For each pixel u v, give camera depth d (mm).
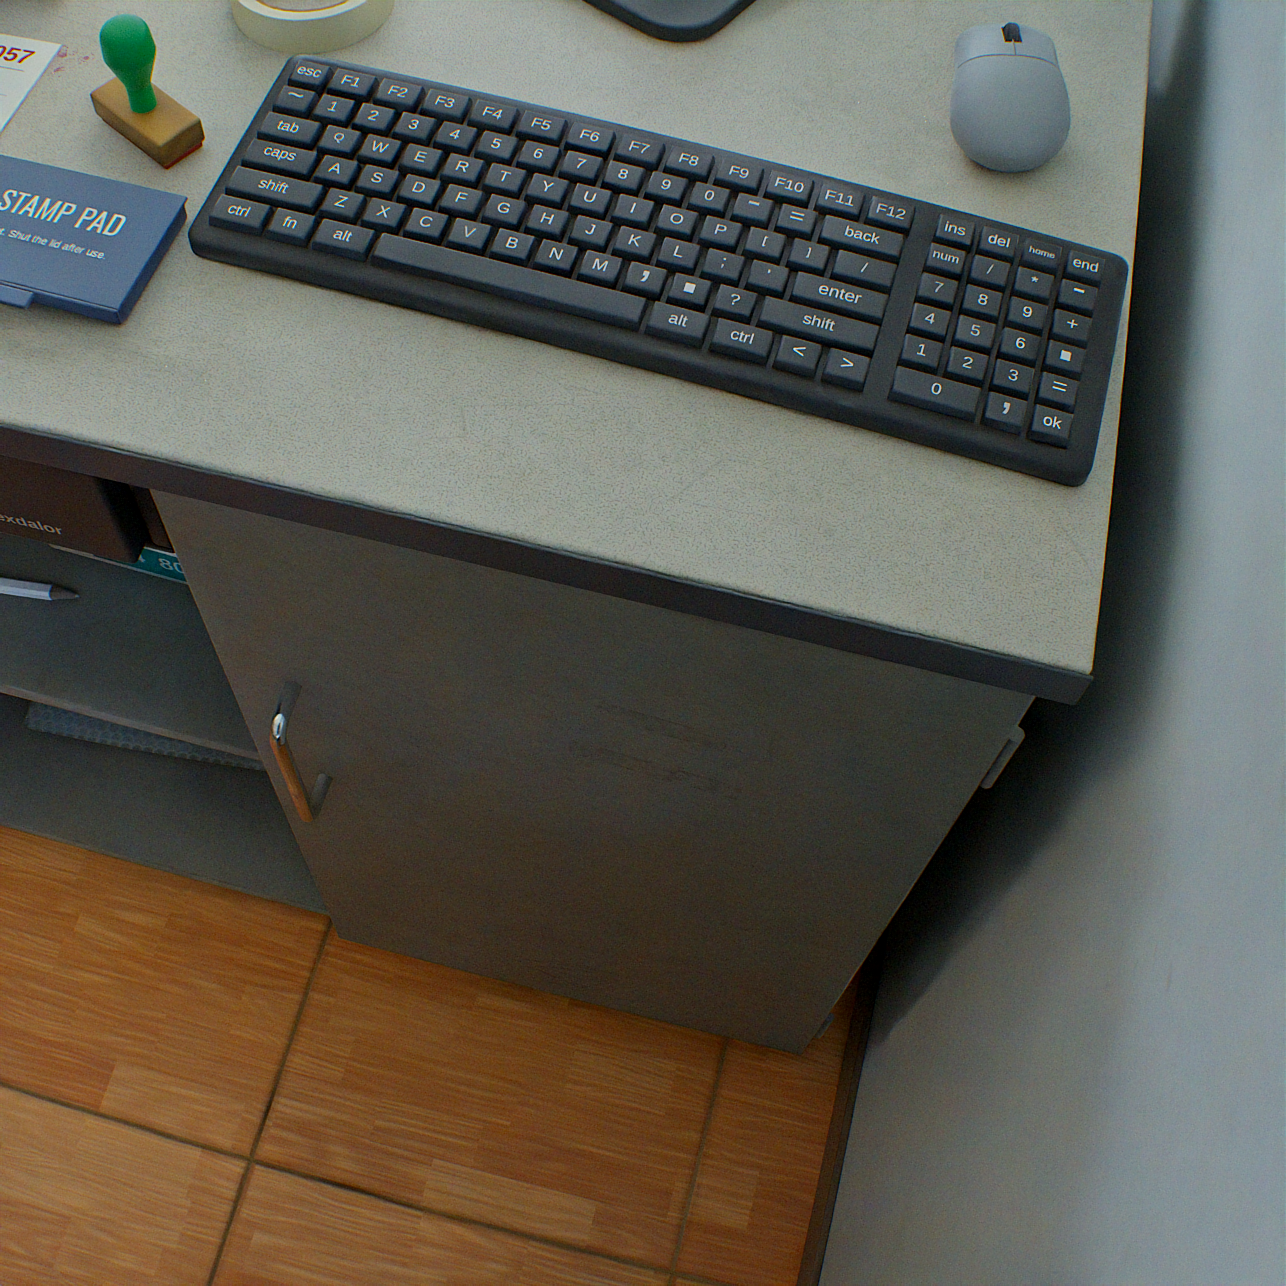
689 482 688
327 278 723
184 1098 1422
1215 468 696
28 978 1467
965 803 818
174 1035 1449
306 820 995
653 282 714
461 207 730
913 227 740
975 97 768
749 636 715
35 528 791
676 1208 1395
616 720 832
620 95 800
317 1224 1374
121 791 1457
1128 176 790
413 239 728
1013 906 912
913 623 659
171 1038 1448
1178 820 628
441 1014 1471
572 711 835
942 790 809
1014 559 676
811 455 697
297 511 694
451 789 985
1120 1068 619
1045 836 873
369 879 1205
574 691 813
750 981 1196
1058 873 819
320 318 723
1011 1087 798
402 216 730
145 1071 1432
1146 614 764
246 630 848
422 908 1239
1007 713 719
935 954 1144
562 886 1101
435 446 692
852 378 694
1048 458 686
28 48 804
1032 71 770
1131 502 855
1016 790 992
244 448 687
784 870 967
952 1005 1025
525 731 874
